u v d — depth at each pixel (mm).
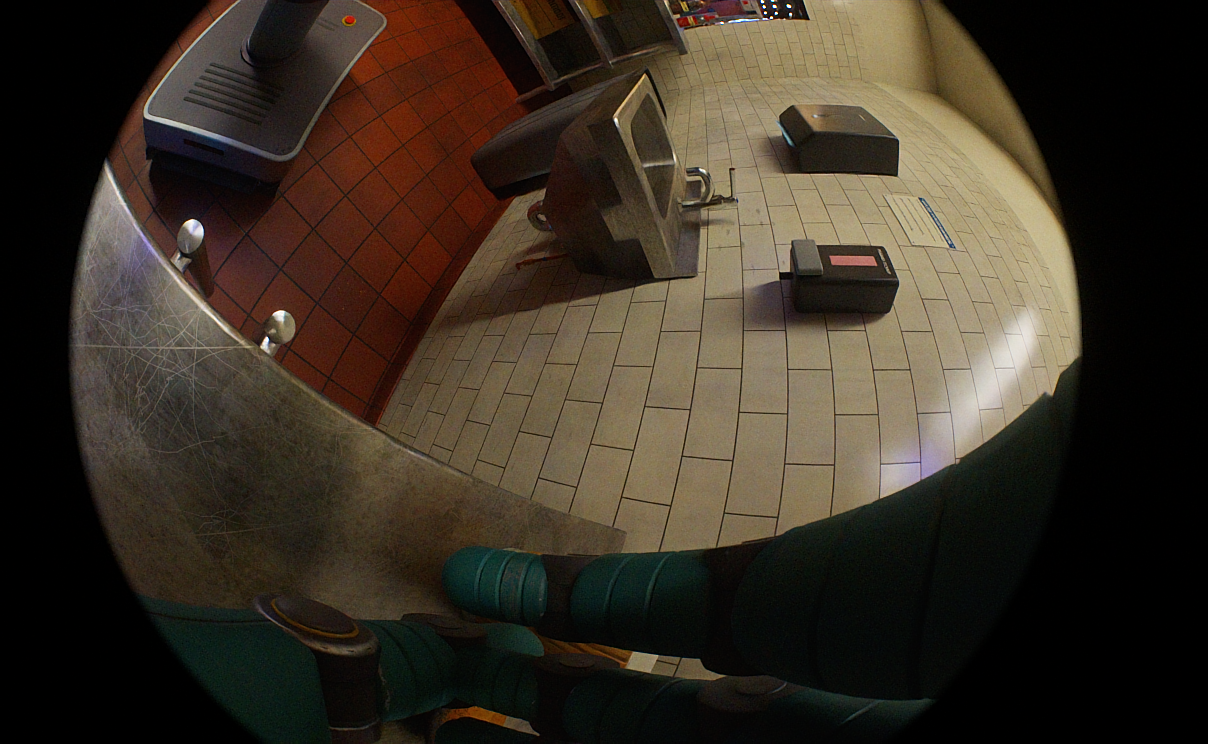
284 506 84
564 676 56
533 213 868
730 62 1279
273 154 401
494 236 1212
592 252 722
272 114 361
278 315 152
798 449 385
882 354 379
